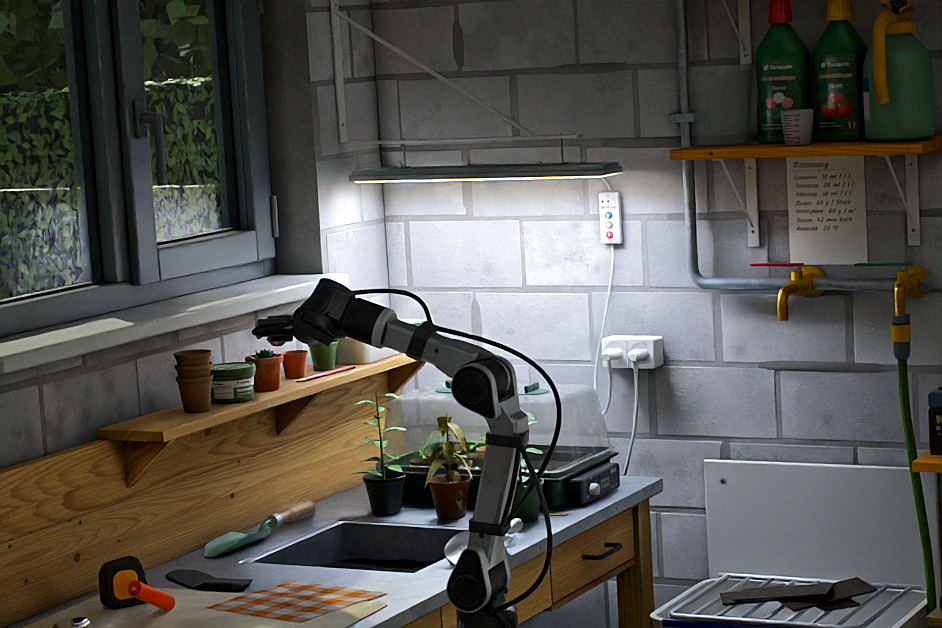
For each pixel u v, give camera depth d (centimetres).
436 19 460.4
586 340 454.8
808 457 436.6
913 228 420.1
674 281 444.3
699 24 434.6
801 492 436.9
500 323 463.2
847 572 434.8
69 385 381.2
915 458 415.9
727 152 414.2
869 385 429.0
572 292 454.9
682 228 442.0
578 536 419.4
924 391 424.2
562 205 453.1
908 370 425.2
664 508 452.2
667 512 452.0
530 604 402.3
